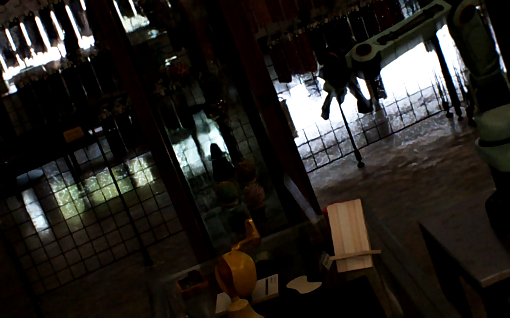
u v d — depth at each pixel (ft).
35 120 17.985
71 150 17.455
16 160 17.899
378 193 18.173
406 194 17.664
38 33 17.787
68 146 17.771
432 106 21.613
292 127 19.209
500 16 7.070
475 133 19.200
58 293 19.333
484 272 7.235
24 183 27.899
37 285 20.172
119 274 19.098
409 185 17.995
